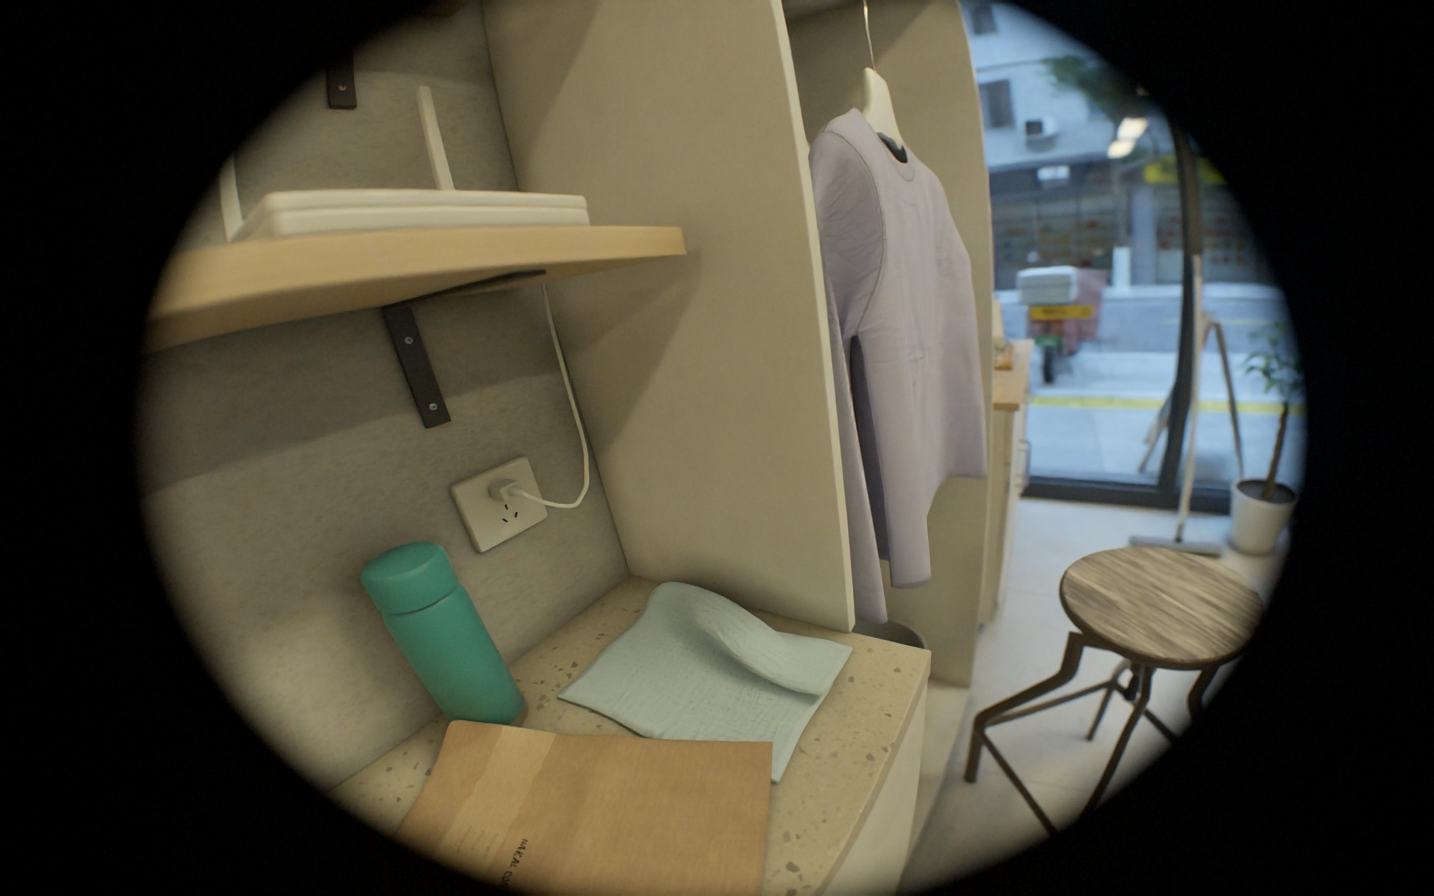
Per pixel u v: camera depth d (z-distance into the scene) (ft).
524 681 1.592
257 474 1.070
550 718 1.422
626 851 0.974
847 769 1.142
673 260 1.395
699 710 1.384
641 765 1.206
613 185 1.393
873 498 2.086
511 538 1.682
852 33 2.565
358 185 1.192
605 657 1.653
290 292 0.576
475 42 1.375
